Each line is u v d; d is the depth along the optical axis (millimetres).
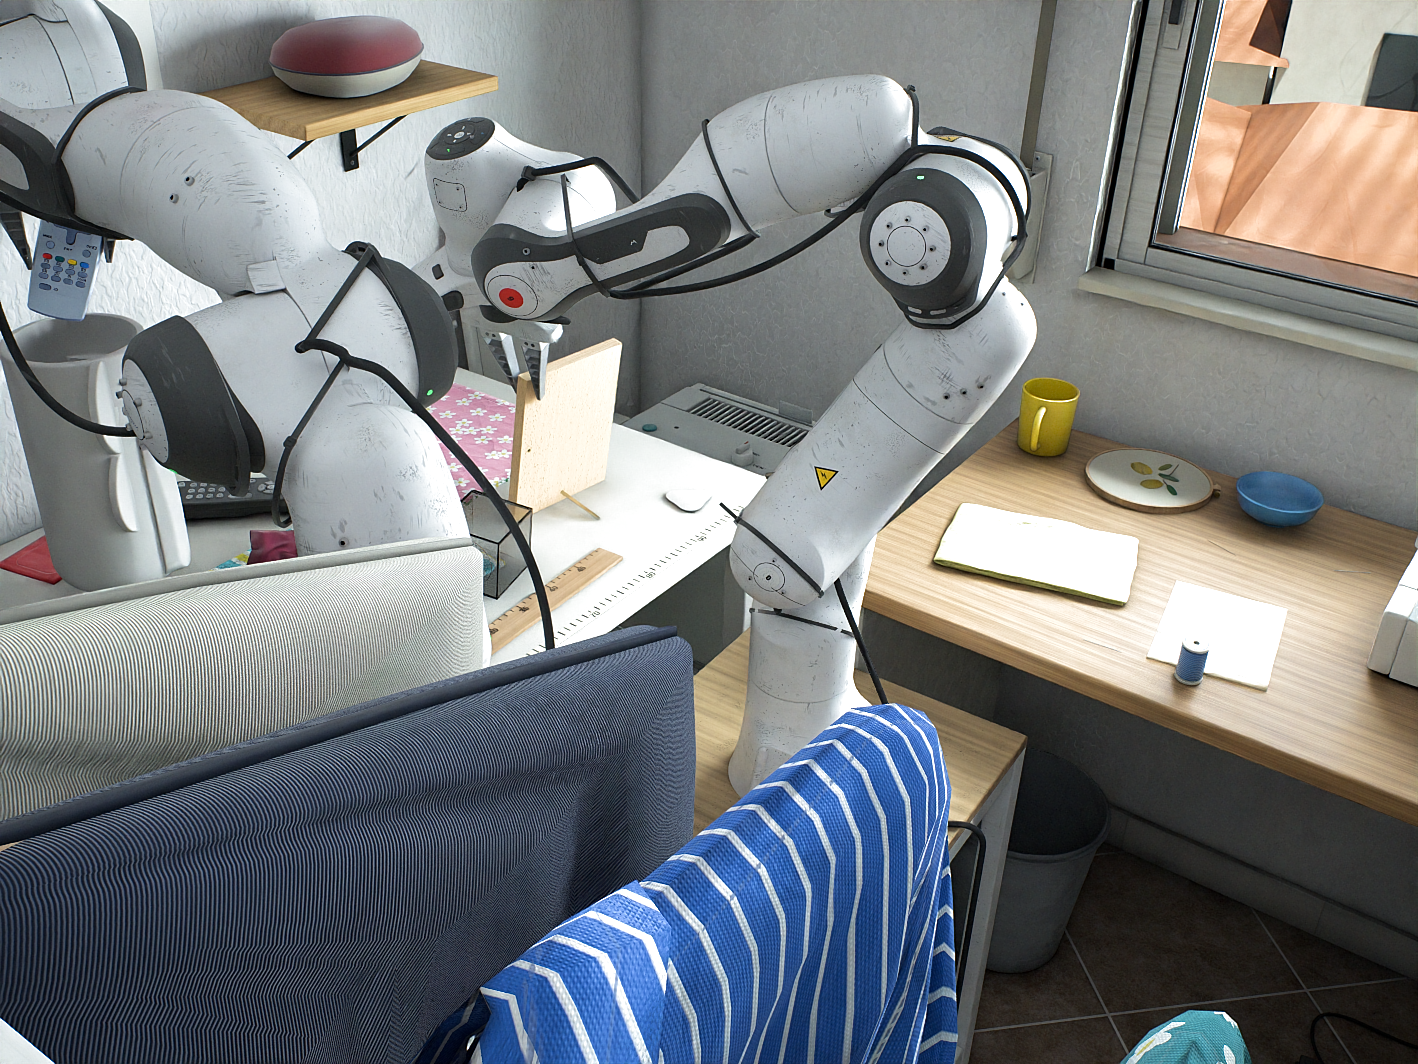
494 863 321
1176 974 2153
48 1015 237
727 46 2197
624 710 365
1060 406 1956
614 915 224
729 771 1544
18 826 240
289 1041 277
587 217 1326
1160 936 2218
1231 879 2276
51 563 1577
